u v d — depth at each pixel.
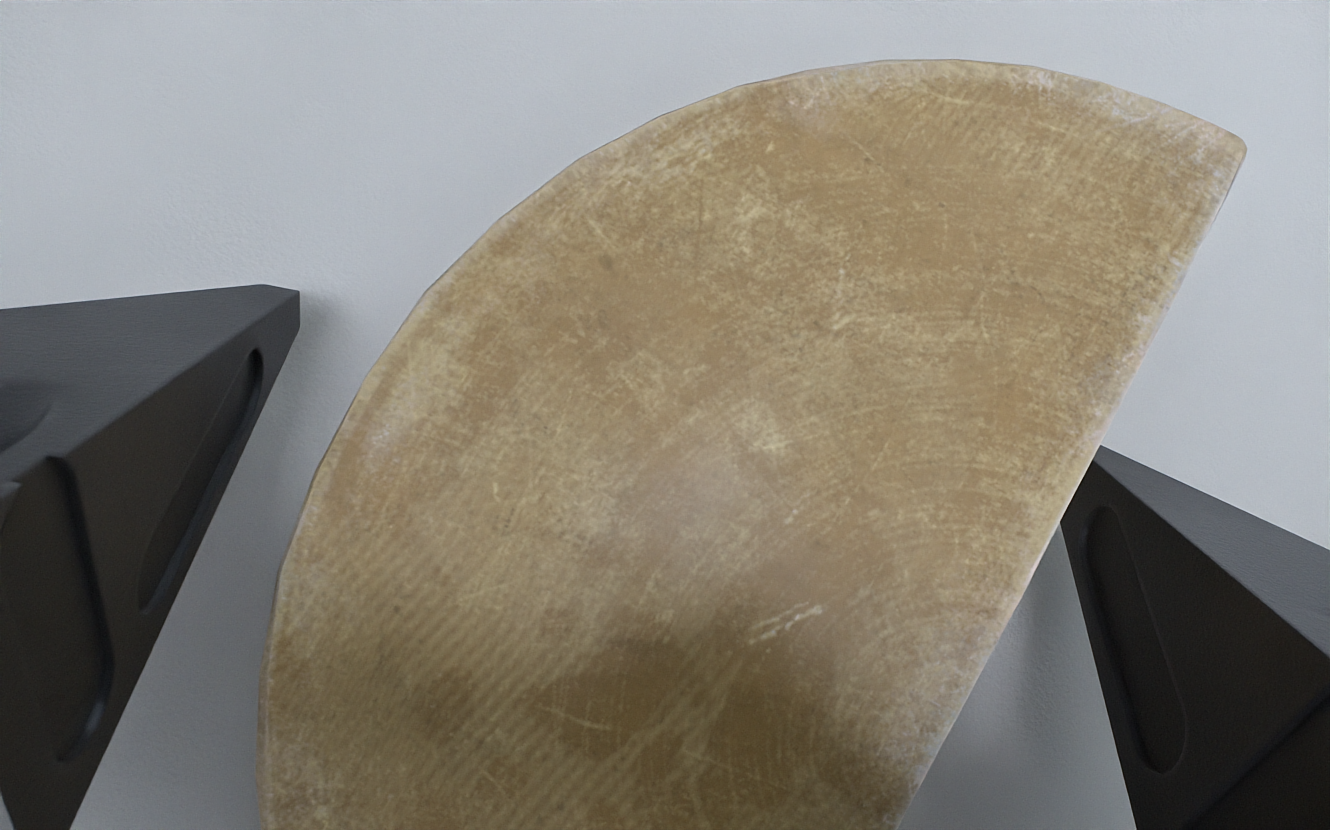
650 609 0.099
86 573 0.073
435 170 0.130
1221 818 0.085
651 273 0.103
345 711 0.099
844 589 0.099
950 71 0.105
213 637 0.126
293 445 0.128
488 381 0.101
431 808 0.098
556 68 0.131
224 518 0.127
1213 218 0.104
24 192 0.128
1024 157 0.104
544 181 0.130
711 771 0.098
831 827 0.098
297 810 0.098
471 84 0.131
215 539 0.127
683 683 0.098
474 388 0.101
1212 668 0.088
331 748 0.098
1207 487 0.131
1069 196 0.104
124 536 0.077
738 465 0.101
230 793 0.125
